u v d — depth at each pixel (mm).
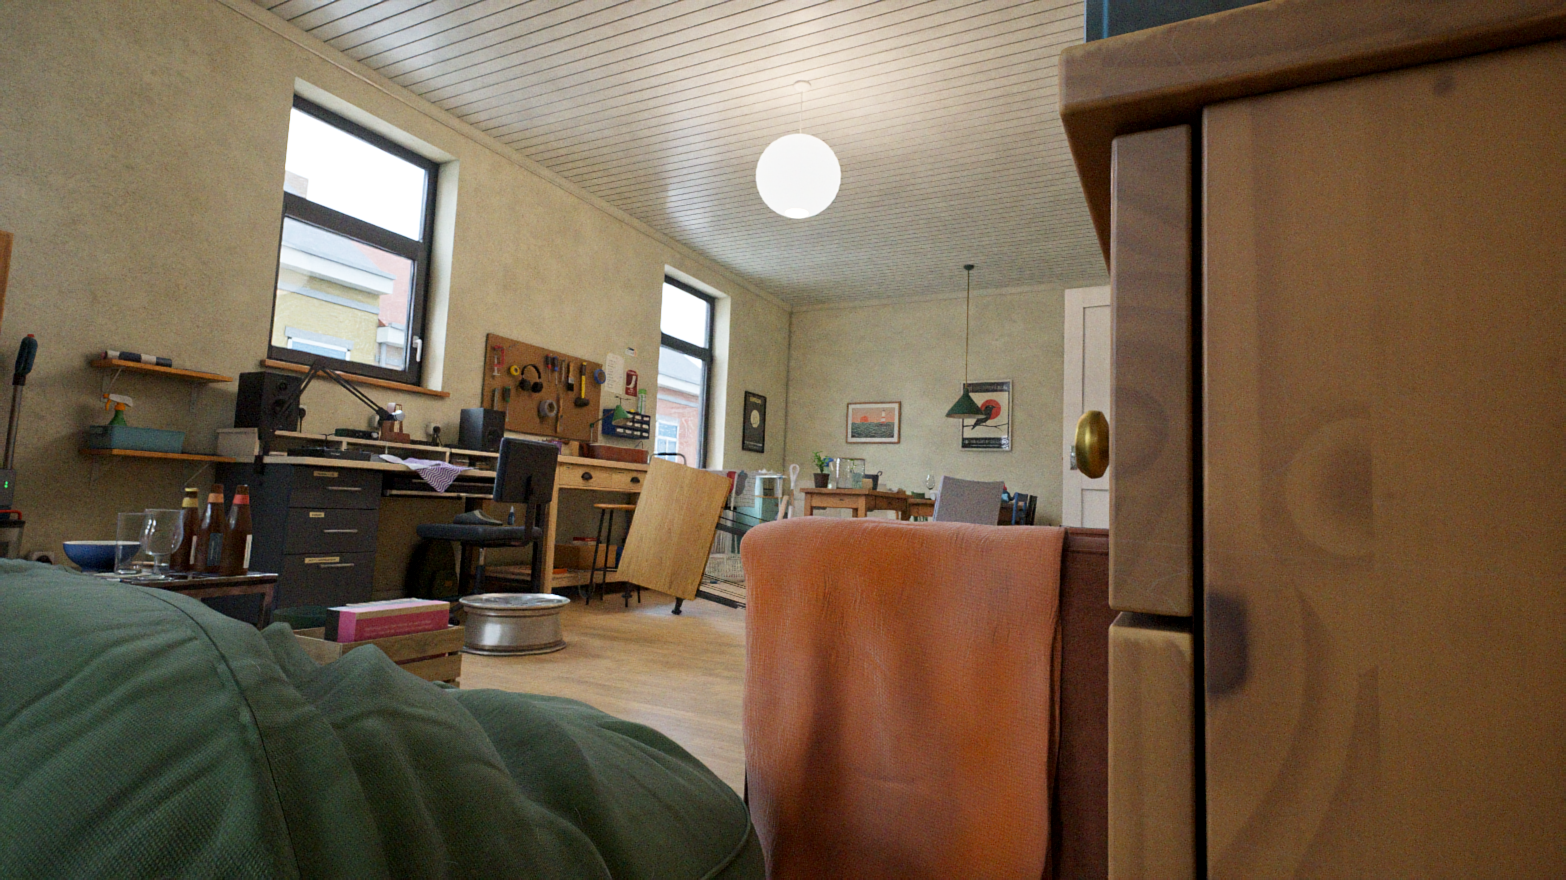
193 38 3554
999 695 1032
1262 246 179
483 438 4590
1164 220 190
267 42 3835
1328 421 170
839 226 6278
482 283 4982
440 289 4793
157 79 3430
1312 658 167
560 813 666
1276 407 174
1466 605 156
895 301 8262
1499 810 151
